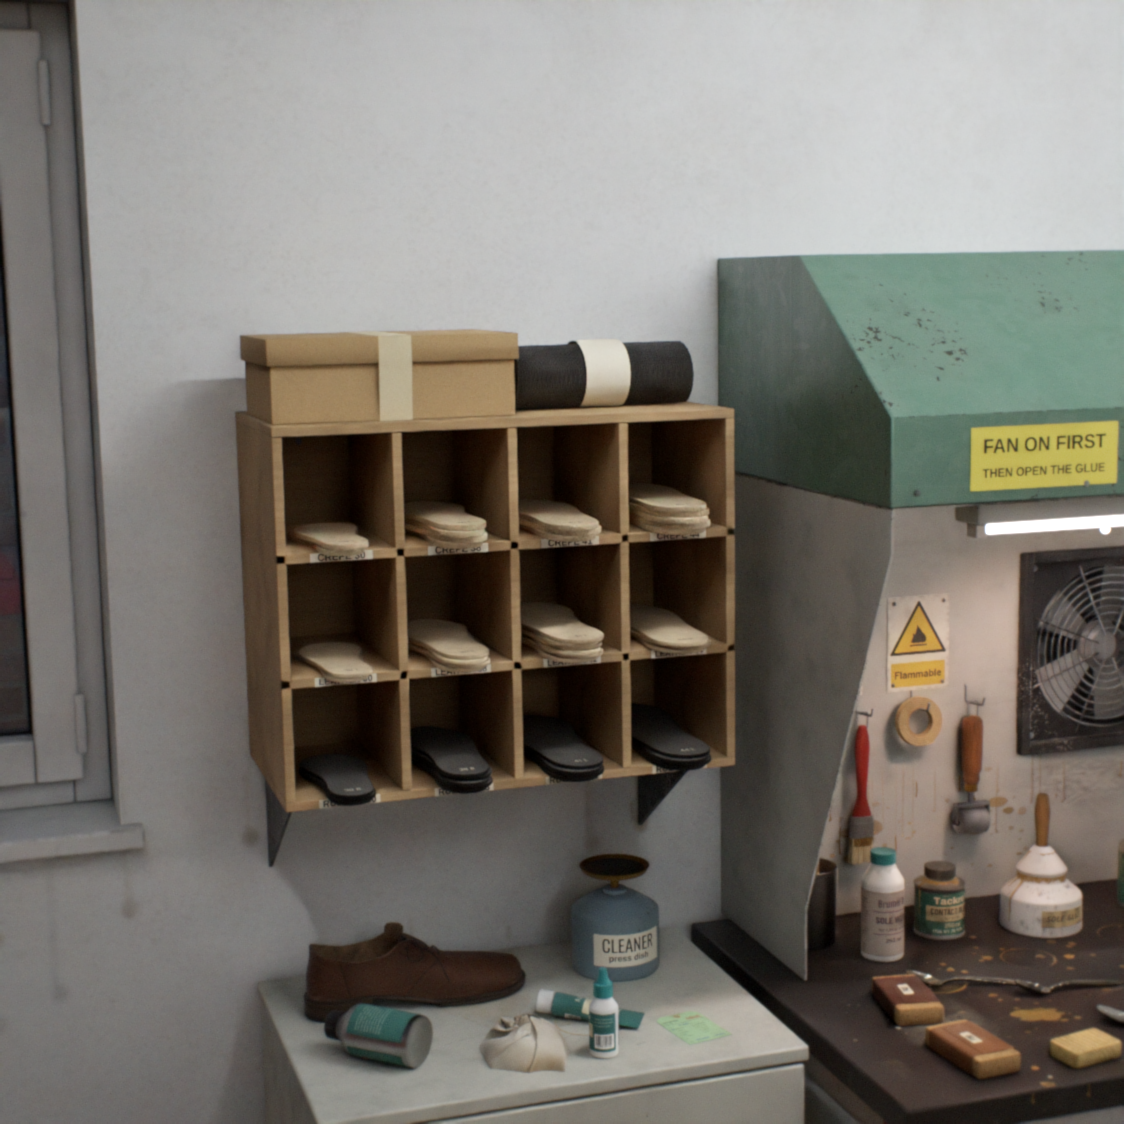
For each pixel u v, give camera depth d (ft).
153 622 7.914
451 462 8.132
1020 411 7.148
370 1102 6.957
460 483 8.041
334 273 7.951
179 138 7.676
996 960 8.280
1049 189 8.972
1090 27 8.920
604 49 8.187
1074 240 9.053
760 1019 7.666
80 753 8.232
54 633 8.123
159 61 7.610
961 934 8.578
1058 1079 7.060
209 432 7.878
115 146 7.601
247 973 8.256
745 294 8.201
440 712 8.274
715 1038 7.478
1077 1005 7.764
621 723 7.626
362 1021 7.271
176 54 7.627
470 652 7.290
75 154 7.949
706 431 7.780
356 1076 7.186
